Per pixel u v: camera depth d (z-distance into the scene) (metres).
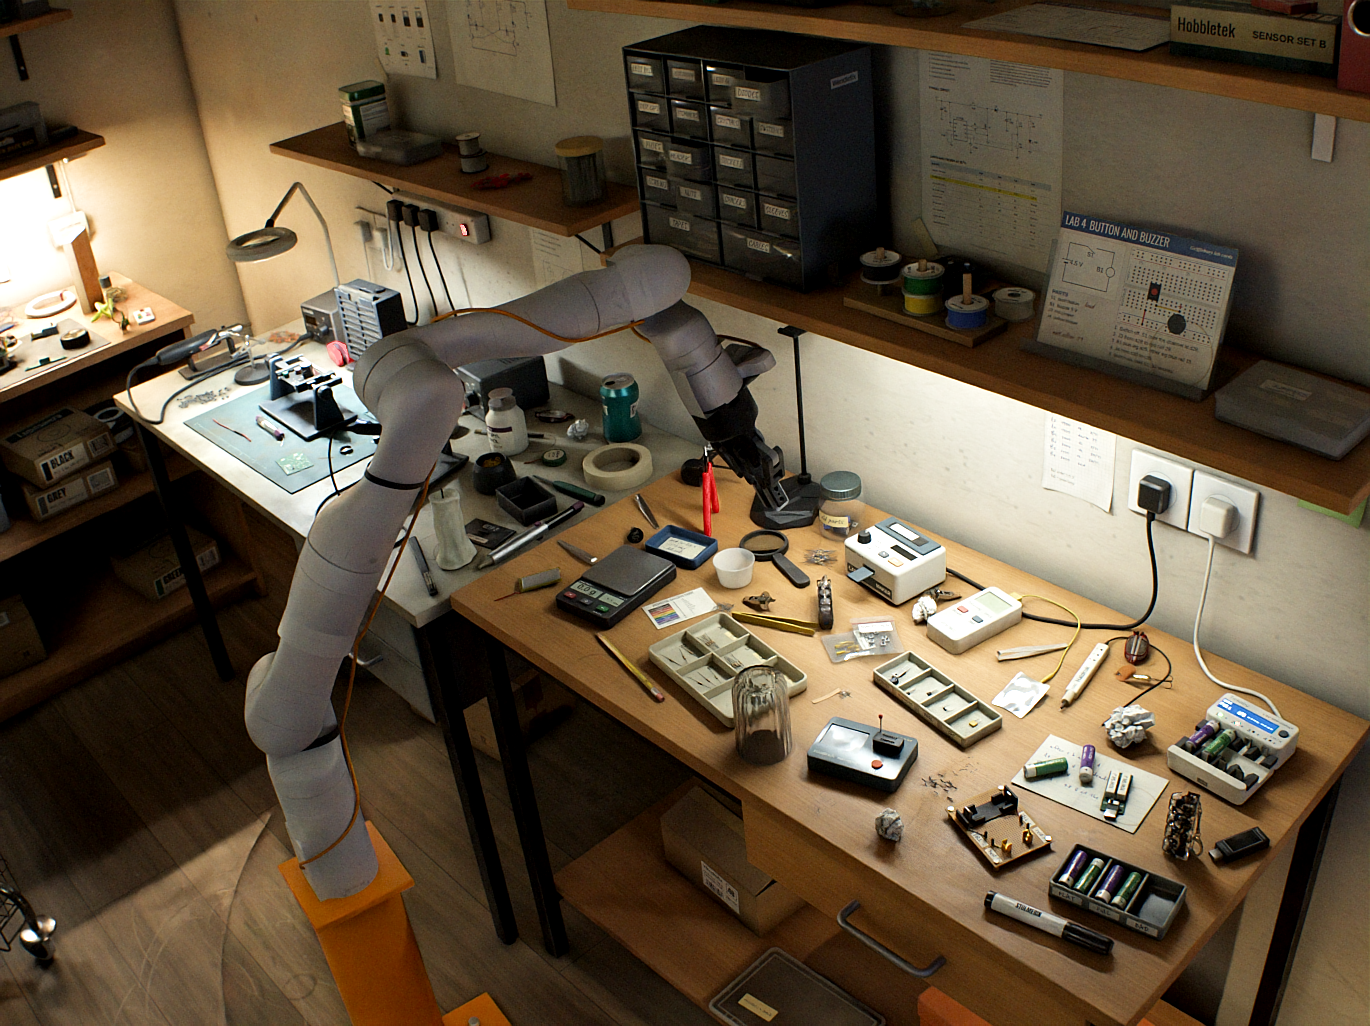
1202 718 1.514
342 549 1.389
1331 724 1.477
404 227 2.736
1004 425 1.750
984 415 1.769
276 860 2.529
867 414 1.939
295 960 2.307
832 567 1.859
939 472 1.878
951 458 1.849
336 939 1.659
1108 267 1.408
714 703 1.627
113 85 3.131
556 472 2.208
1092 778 1.450
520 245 2.436
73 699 3.035
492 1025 2.139
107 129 3.160
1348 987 1.678
